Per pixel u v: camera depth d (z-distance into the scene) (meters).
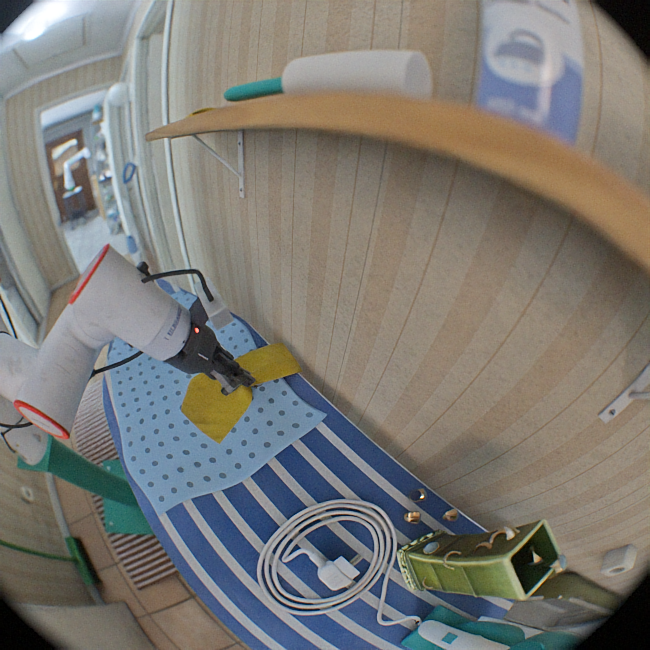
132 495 0.746
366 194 0.251
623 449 0.093
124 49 0.889
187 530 0.244
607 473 0.107
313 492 0.314
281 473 0.334
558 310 0.146
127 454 0.307
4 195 0.851
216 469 0.324
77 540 0.497
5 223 0.926
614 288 0.097
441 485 0.358
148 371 0.439
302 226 0.353
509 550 0.095
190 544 0.228
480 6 0.054
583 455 0.140
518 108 0.056
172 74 0.443
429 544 0.205
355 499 0.308
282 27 0.183
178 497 0.278
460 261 0.206
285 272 0.440
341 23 0.143
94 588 0.332
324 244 0.336
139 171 1.337
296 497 0.307
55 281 1.905
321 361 0.481
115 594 0.373
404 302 0.278
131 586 0.453
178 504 0.271
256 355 0.478
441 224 0.205
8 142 0.650
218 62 0.297
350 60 0.102
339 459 0.356
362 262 0.300
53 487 0.648
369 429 0.459
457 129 0.052
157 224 1.505
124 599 0.374
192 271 0.260
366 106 0.067
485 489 0.277
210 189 0.534
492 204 0.160
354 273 0.319
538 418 0.187
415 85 0.102
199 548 0.227
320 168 0.278
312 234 0.345
